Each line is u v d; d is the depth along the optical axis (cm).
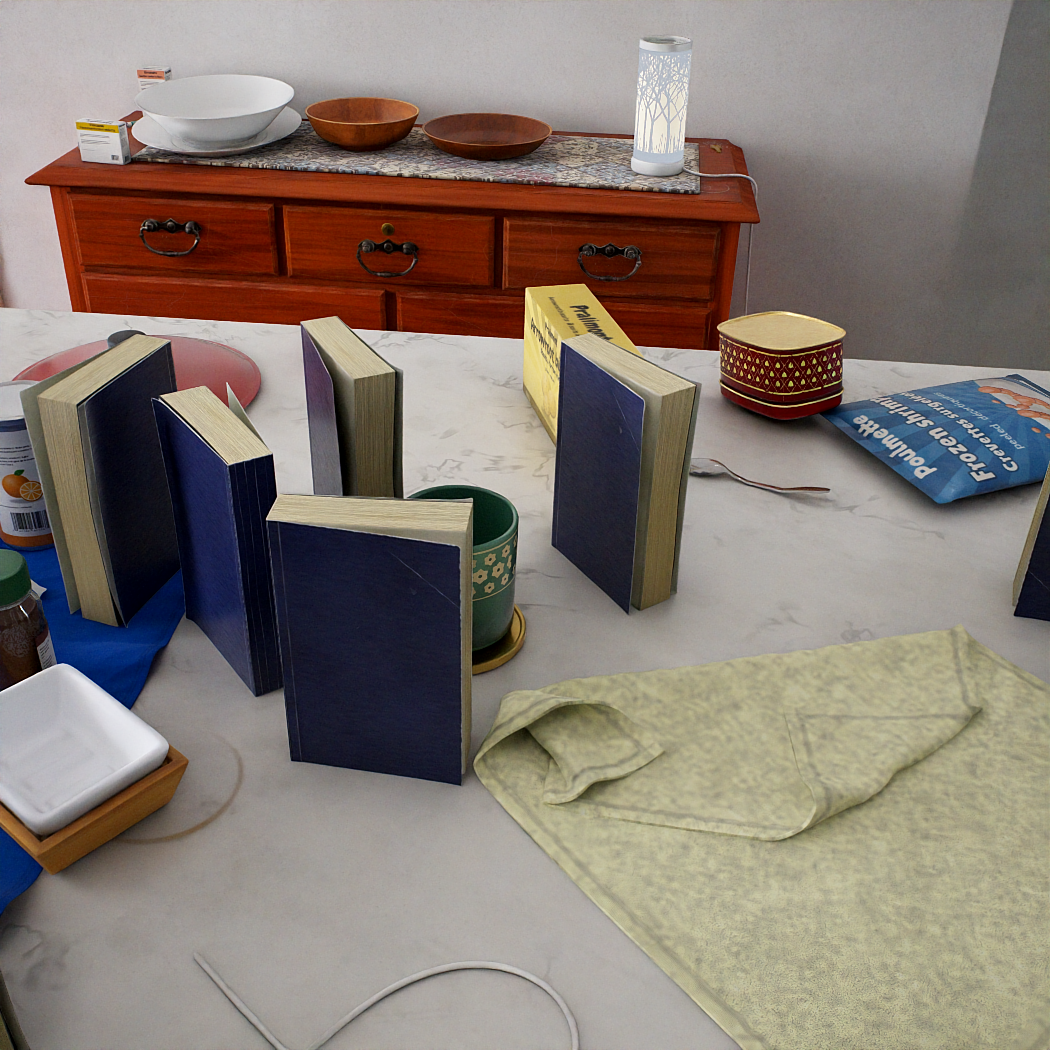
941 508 102.5
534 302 111.7
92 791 64.8
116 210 217.7
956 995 60.7
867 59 236.2
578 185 212.2
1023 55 262.4
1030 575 87.3
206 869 66.7
